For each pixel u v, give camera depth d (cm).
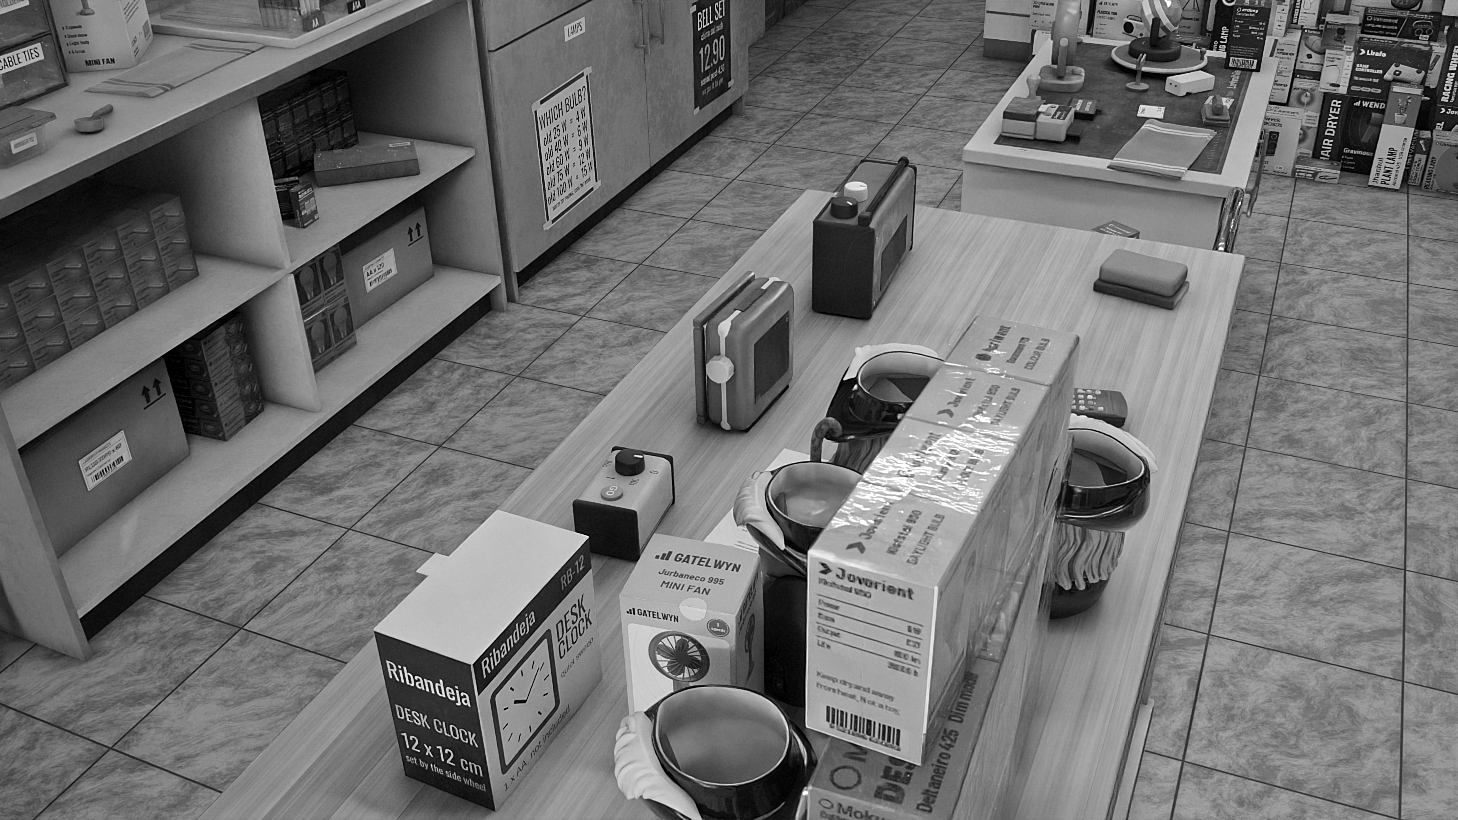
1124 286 160.2
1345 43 410.6
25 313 238.1
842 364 148.3
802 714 103.1
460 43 319.8
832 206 152.8
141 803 214.9
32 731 228.9
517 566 96.3
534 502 127.5
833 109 485.9
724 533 122.6
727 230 398.4
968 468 67.0
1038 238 174.9
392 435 307.0
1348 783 212.9
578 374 328.6
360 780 98.2
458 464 296.4
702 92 441.1
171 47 270.2
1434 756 217.1
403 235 336.6
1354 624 245.1
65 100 243.6
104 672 241.3
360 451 301.6
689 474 130.9
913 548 61.7
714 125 470.2
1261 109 300.1
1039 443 74.3
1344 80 415.4
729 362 131.5
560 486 129.6
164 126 231.9
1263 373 322.1
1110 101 305.9
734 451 134.1
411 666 91.0
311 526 278.0
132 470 267.0
